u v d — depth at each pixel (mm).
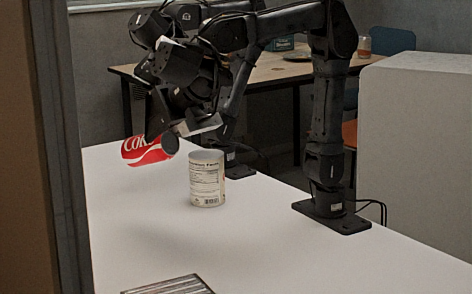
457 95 2359
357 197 2677
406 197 2561
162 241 1366
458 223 2472
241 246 1333
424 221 2544
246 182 1681
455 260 1251
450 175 2444
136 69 1511
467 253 2481
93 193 1638
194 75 1186
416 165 2507
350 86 4628
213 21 1199
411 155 2508
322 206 1426
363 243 1331
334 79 1346
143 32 1500
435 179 2479
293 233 1385
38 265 602
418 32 4172
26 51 520
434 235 2535
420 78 2417
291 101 4370
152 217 1486
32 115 536
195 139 2907
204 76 1195
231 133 1745
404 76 2448
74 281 591
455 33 3947
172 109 1270
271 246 1329
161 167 1811
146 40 1517
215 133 1707
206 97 1249
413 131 2481
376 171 2603
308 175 1420
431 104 2418
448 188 2460
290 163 4228
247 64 1745
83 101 3587
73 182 564
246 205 1537
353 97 3936
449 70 2376
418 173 2510
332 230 1393
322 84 1359
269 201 1556
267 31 1245
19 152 587
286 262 1262
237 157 4211
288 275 1214
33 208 582
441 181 2468
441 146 2436
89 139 3652
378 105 2532
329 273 1217
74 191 566
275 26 1251
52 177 553
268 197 1580
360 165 2635
